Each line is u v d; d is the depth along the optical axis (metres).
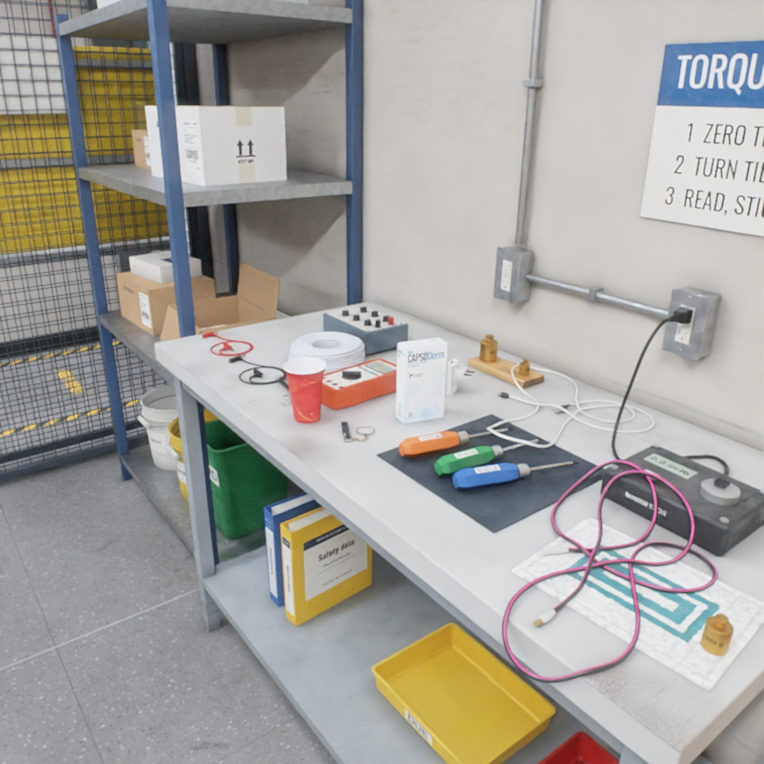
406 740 1.419
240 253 2.732
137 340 2.218
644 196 1.250
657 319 1.294
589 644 0.747
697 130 1.141
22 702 1.721
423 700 1.514
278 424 1.251
